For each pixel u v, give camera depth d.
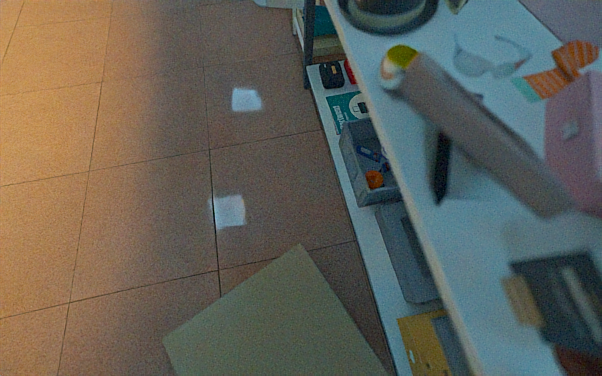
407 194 0.467
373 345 0.999
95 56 1.638
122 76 1.569
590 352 0.293
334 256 1.138
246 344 0.778
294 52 1.661
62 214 1.208
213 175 1.297
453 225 0.436
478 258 0.413
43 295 1.065
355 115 1.207
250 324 0.801
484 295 0.391
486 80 0.572
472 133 0.318
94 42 1.690
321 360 0.763
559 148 0.463
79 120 1.431
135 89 1.527
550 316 0.341
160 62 1.620
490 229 0.433
